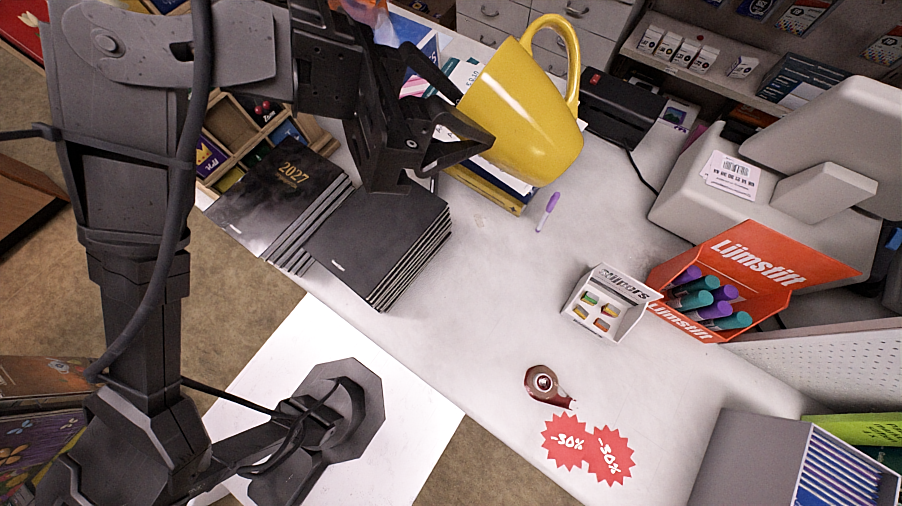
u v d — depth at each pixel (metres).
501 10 1.651
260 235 0.495
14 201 1.673
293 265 0.564
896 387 0.377
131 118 0.138
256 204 0.516
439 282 0.590
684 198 0.520
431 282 0.590
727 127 0.546
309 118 0.621
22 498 1.289
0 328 1.627
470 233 0.625
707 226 0.539
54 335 1.606
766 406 0.501
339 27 0.157
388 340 0.553
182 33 0.129
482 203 0.649
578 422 0.499
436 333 0.556
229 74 0.142
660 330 0.548
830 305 0.556
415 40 0.688
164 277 0.162
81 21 0.117
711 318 0.484
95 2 0.115
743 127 0.543
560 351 0.539
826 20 1.241
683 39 1.451
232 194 0.524
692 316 0.513
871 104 0.342
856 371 0.394
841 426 0.446
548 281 0.585
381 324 0.564
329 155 0.699
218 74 0.141
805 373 0.459
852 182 0.417
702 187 0.510
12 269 1.748
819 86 1.183
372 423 0.625
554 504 1.296
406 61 0.212
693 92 1.719
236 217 0.508
